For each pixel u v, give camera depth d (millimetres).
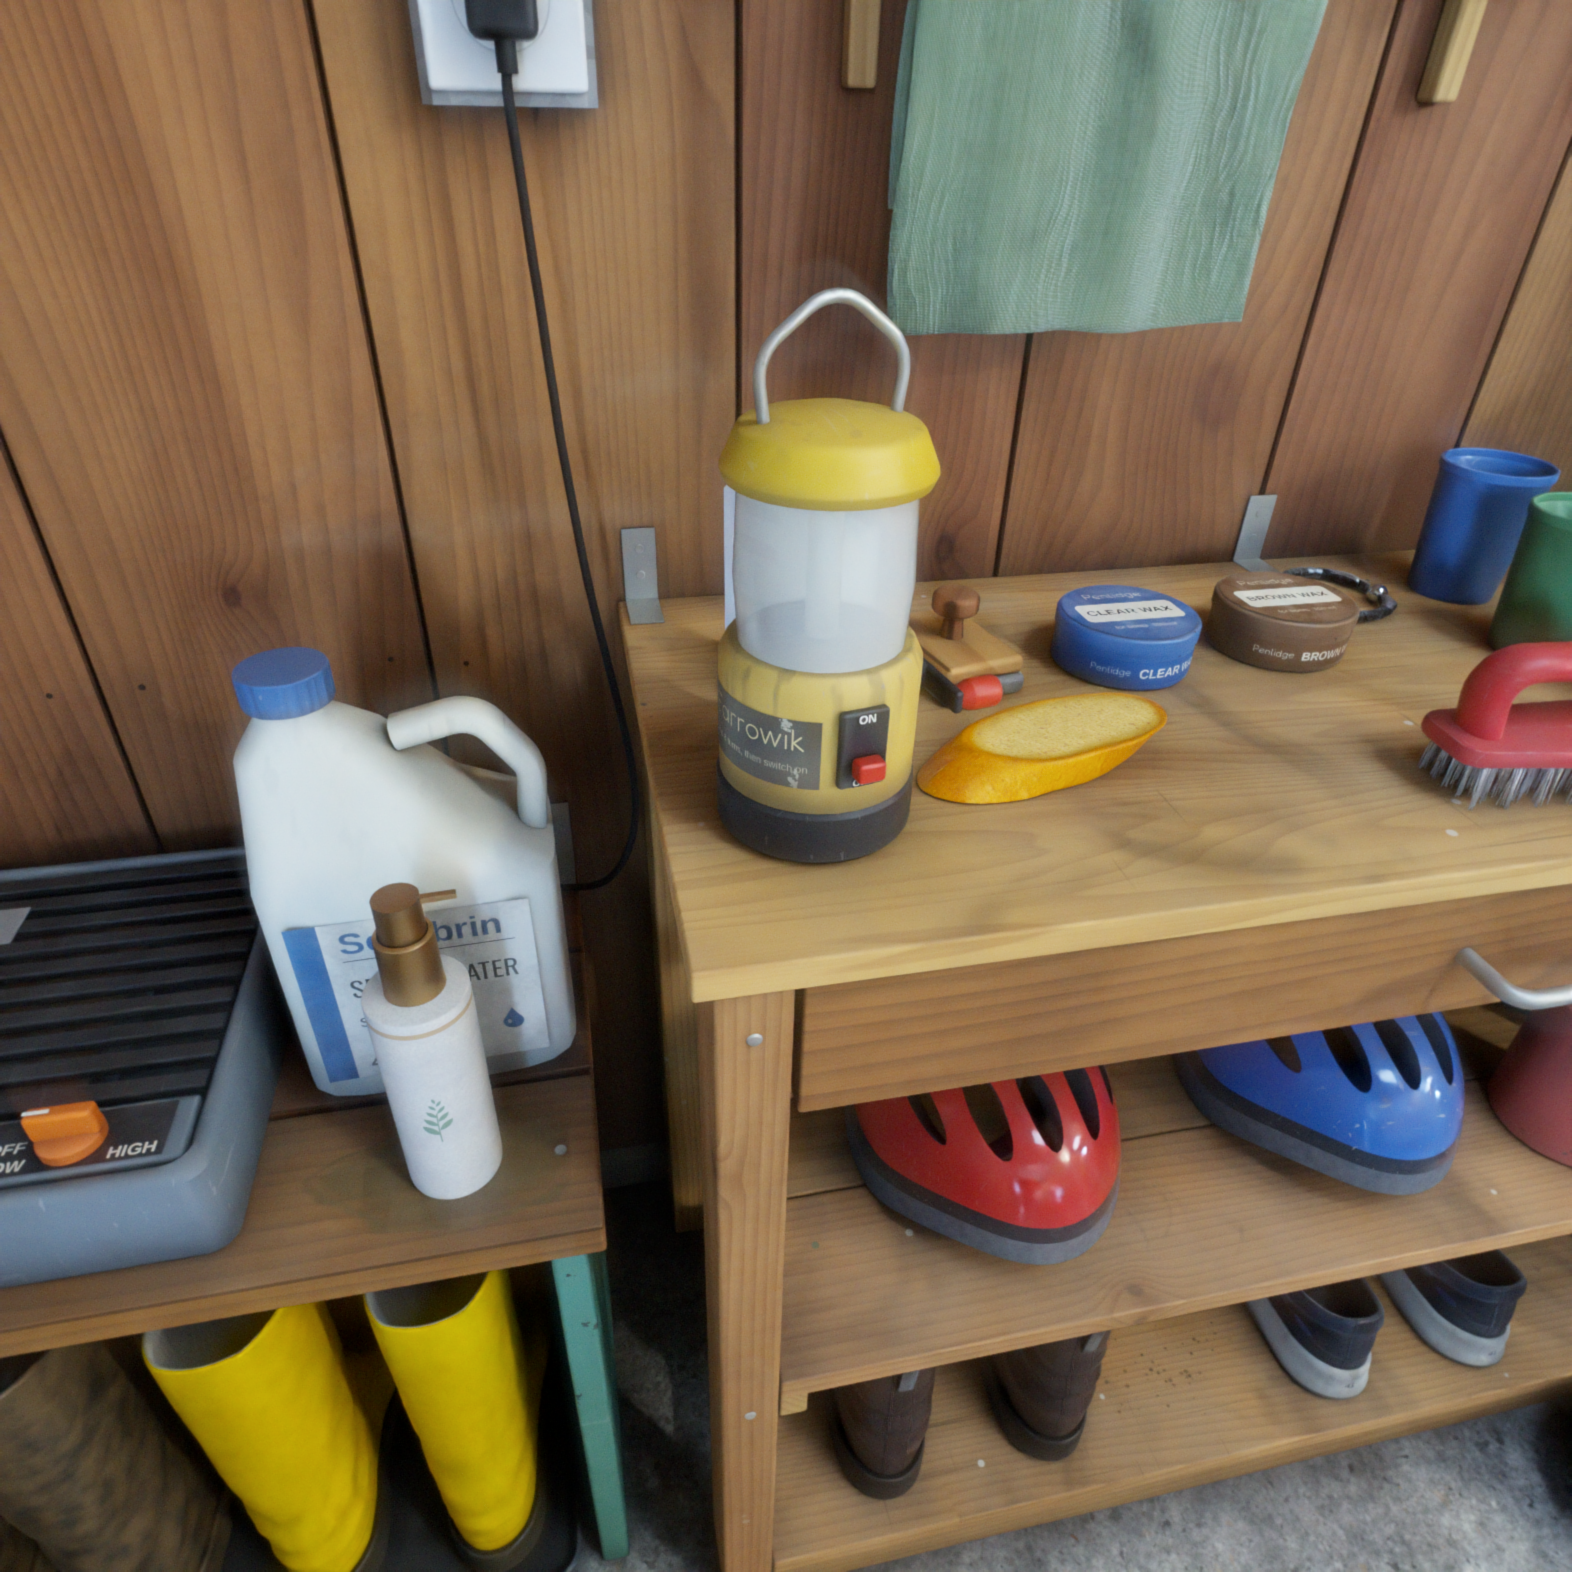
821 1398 910
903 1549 847
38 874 740
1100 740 569
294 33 553
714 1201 551
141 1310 549
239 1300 560
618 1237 1095
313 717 558
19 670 705
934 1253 732
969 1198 694
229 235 596
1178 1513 889
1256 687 669
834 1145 806
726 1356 622
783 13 593
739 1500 732
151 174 574
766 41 599
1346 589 810
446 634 754
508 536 724
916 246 593
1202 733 618
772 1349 628
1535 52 688
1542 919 553
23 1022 622
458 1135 577
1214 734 617
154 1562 757
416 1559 847
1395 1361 946
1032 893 489
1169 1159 801
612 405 691
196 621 712
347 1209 597
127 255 591
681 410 702
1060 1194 681
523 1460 810
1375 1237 749
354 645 744
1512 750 539
